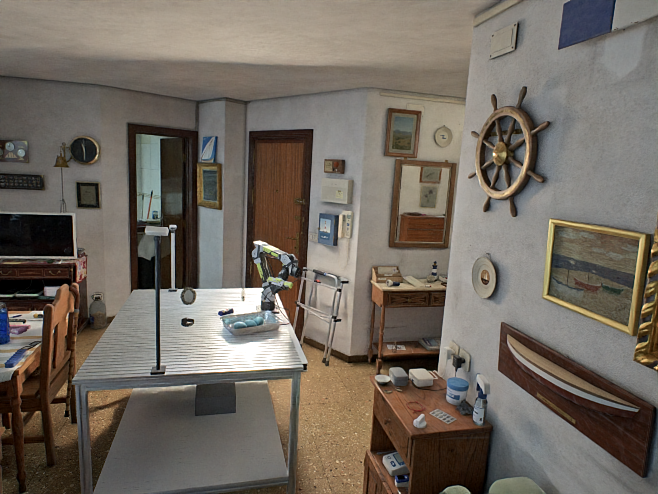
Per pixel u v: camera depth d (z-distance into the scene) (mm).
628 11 1096
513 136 1635
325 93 3973
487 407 1768
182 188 5166
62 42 2729
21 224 3918
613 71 1214
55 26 2396
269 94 4269
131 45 2717
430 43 2329
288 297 4580
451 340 2052
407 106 3732
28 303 3982
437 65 2781
